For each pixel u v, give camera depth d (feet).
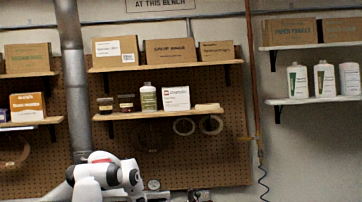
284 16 13.735
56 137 13.649
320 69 13.196
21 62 12.870
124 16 13.644
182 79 13.651
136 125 13.462
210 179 13.788
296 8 13.666
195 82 13.662
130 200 12.550
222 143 13.751
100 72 12.972
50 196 13.329
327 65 13.192
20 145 13.638
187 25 13.619
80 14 13.617
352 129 13.912
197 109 13.123
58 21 12.951
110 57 12.916
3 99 13.574
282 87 13.820
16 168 13.664
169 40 12.932
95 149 13.686
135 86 13.633
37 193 13.706
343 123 13.900
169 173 13.757
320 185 13.963
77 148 13.283
